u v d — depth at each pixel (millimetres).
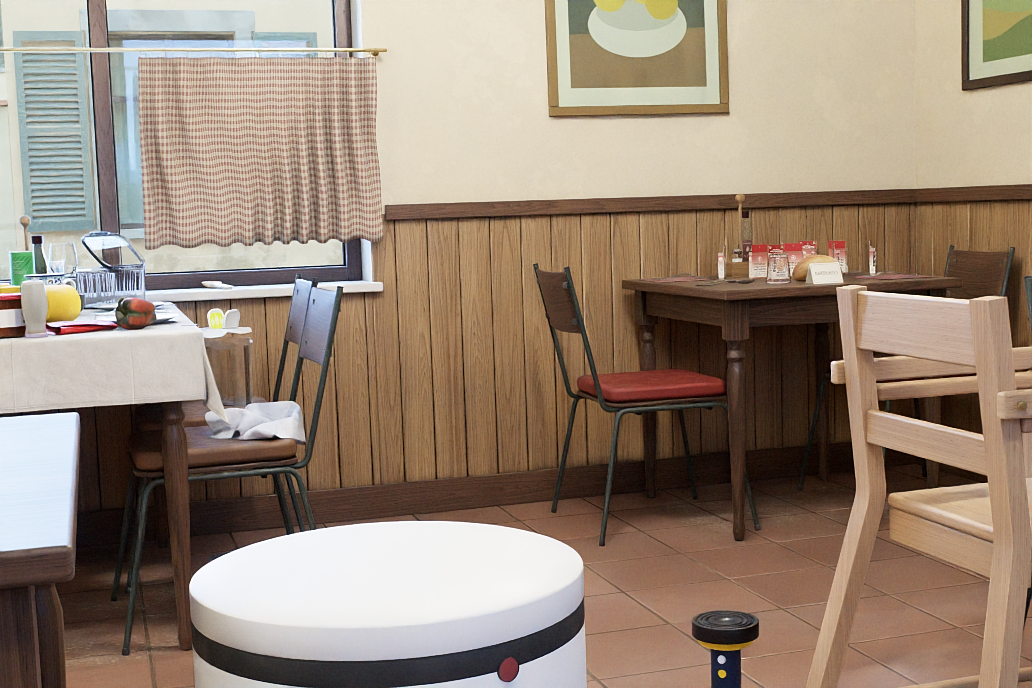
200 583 1163
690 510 4484
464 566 1159
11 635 1084
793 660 2982
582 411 4717
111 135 4331
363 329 4462
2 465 1424
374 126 4356
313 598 1086
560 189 4624
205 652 1118
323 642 1043
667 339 4790
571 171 4630
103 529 4253
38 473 1371
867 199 4959
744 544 4015
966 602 3362
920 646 3044
